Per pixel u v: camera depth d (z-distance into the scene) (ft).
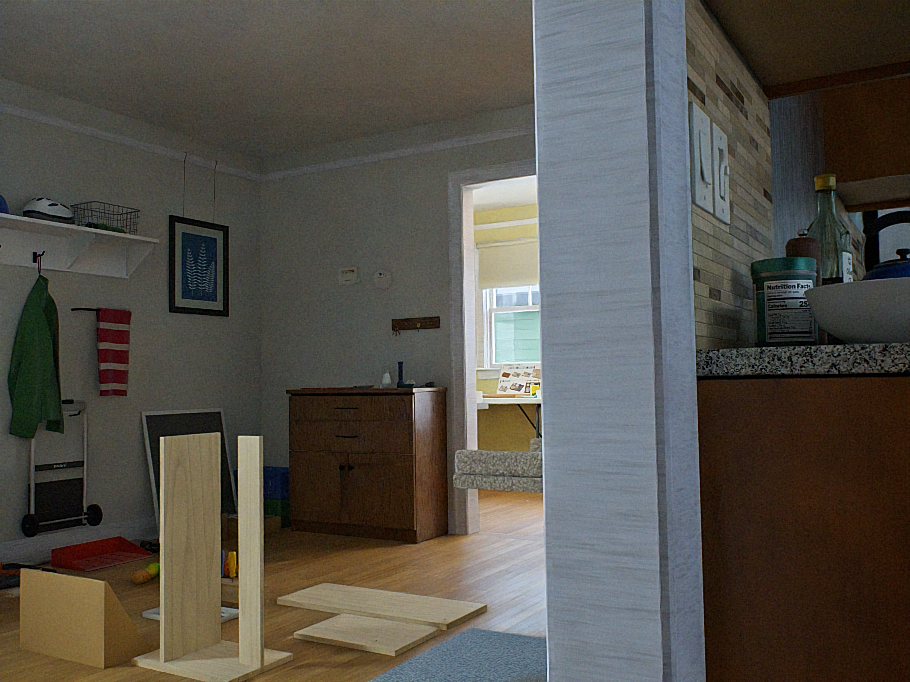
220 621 9.420
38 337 14.001
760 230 4.515
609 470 2.992
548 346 3.128
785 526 3.122
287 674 8.508
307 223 18.413
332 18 11.956
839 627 3.018
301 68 13.829
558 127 3.139
